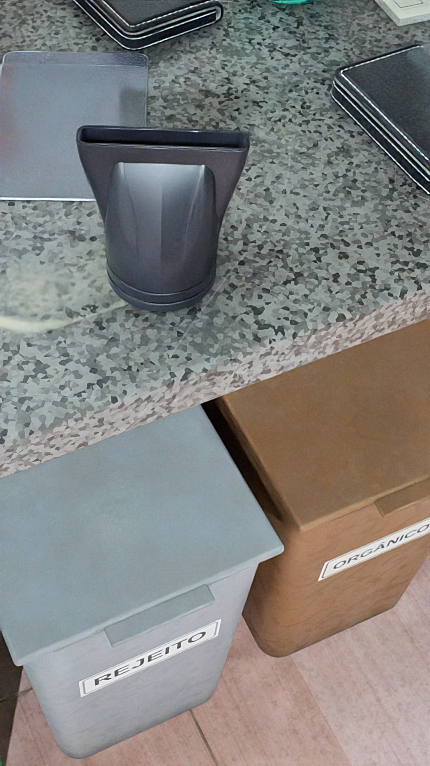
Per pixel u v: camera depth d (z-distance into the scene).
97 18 0.588
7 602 0.867
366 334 0.487
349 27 0.604
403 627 1.332
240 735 1.236
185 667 1.088
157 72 0.568
